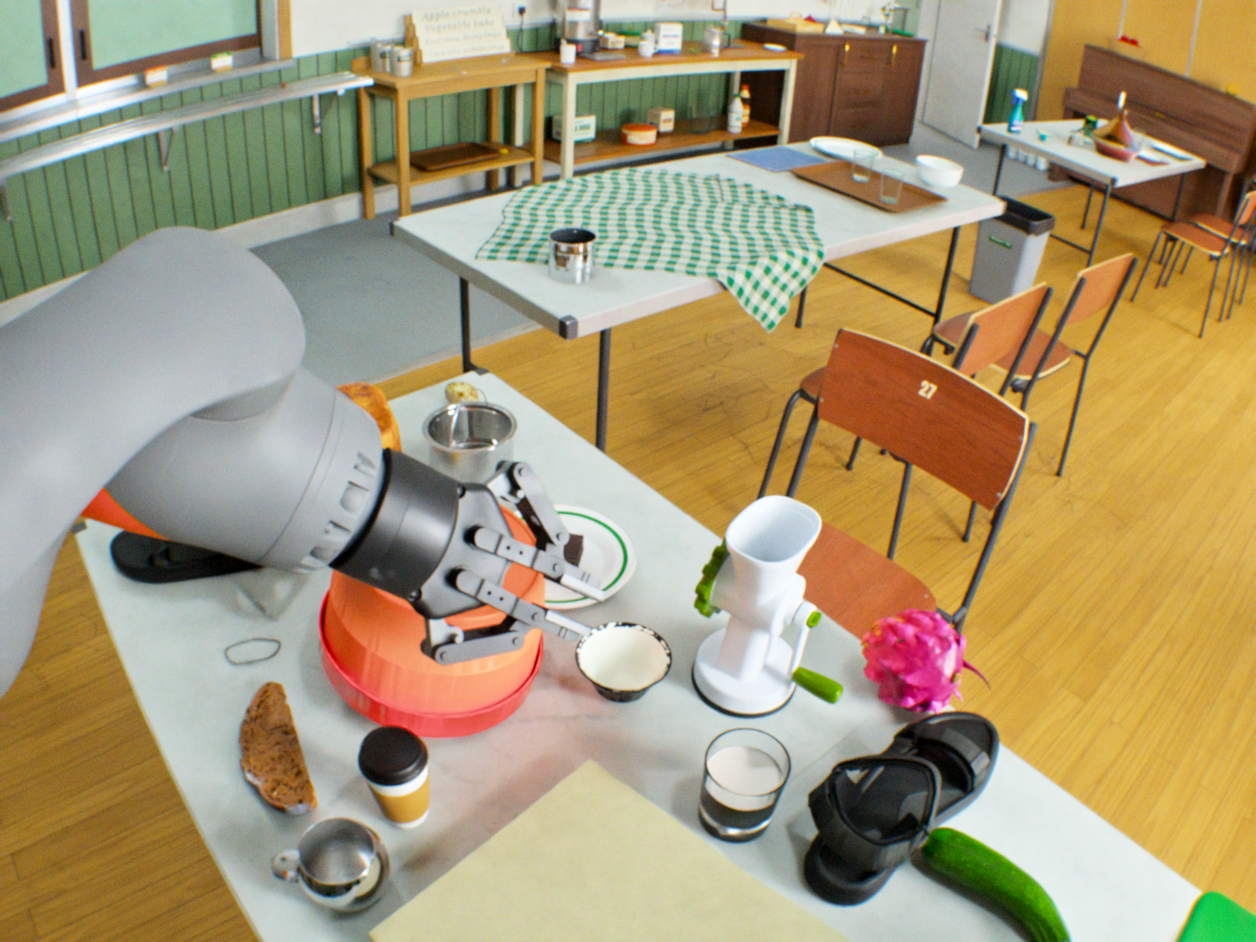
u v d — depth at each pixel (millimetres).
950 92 6645
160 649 975
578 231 1887
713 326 3403
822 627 1082
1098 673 2018
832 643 1060
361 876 707
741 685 957
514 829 795
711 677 967
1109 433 2980
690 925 724
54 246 3236
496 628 544
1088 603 2230
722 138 4946
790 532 922
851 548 1668
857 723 960
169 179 3477
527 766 895
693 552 1184
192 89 3322
